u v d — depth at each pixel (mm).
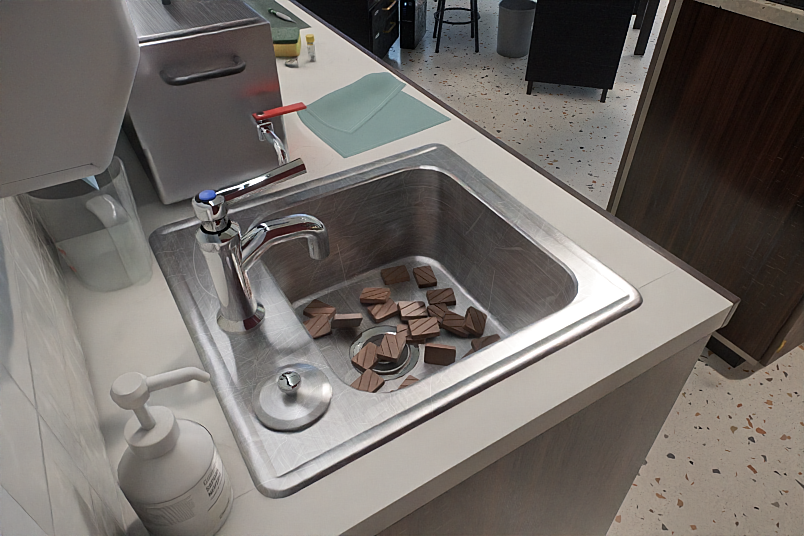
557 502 665
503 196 722
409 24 3381
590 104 2929
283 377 477
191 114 647
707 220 1510
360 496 430
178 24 611
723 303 584
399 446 461
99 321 565
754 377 1631
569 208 708
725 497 1368
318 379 499
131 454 362
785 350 1542
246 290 530
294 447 458
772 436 1491
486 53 3447
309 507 424
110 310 576
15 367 305
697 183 1497
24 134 258
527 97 2995
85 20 246
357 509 422
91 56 254
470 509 524
